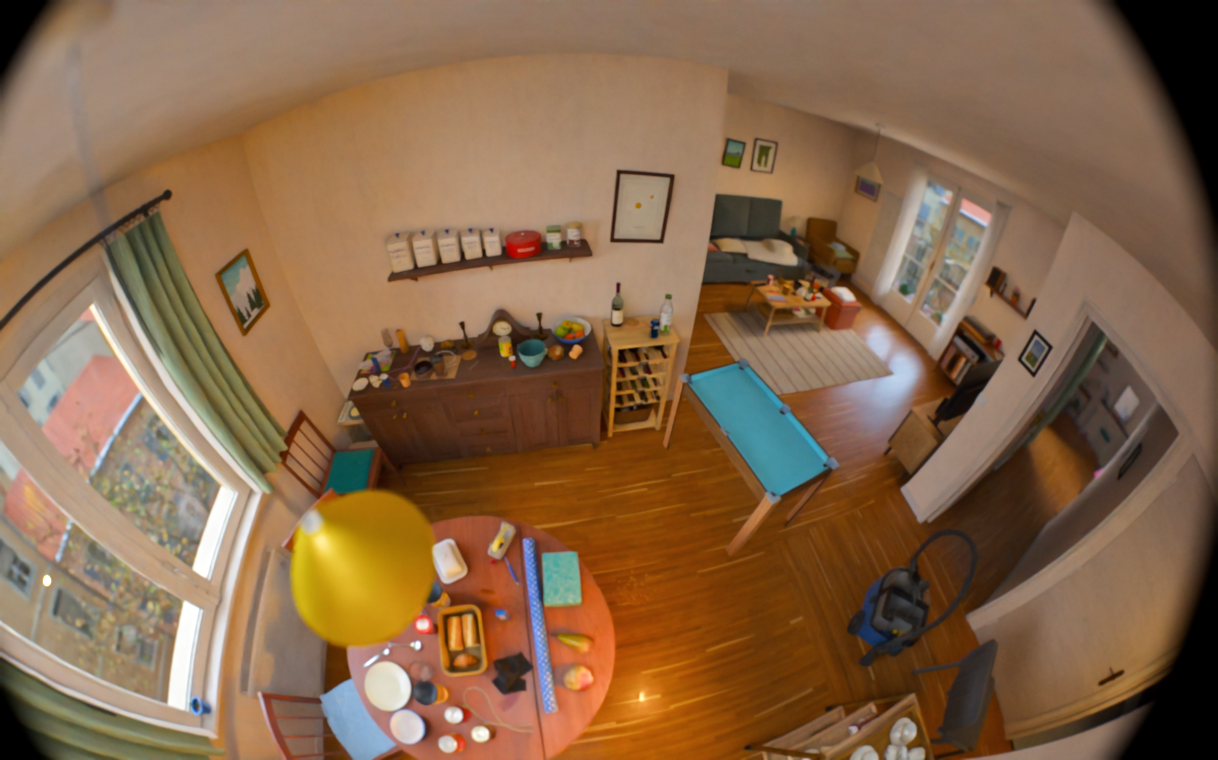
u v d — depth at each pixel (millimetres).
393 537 563
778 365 3432
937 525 1958
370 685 946
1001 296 2241
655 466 2621
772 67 1114
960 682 754
